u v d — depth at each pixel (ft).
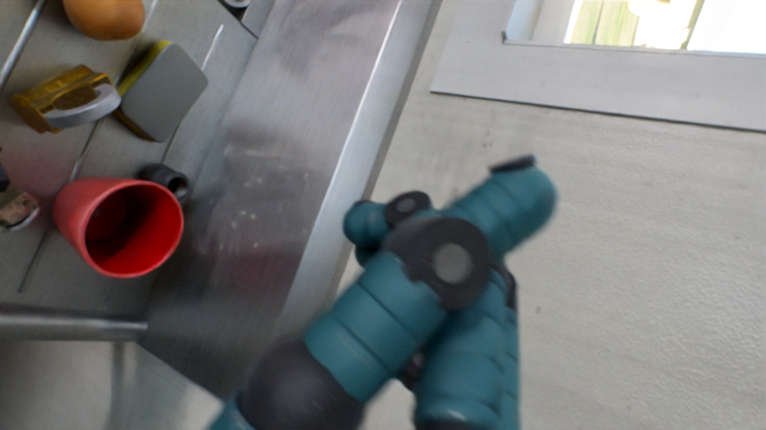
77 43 1.440
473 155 1.643
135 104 1.554
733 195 1.269
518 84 1.629
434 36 1.867
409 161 1.748
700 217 1.288
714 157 1.316
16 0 1.279
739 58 1.347
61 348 2.305
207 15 1.826
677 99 1.388
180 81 1.683
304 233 1.659
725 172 1.294
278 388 0.218
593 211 1.416
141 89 1.559
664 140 1.386
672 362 1.220
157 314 1.859
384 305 0.236
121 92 1.539
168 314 1.833
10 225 1.256
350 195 1.695
